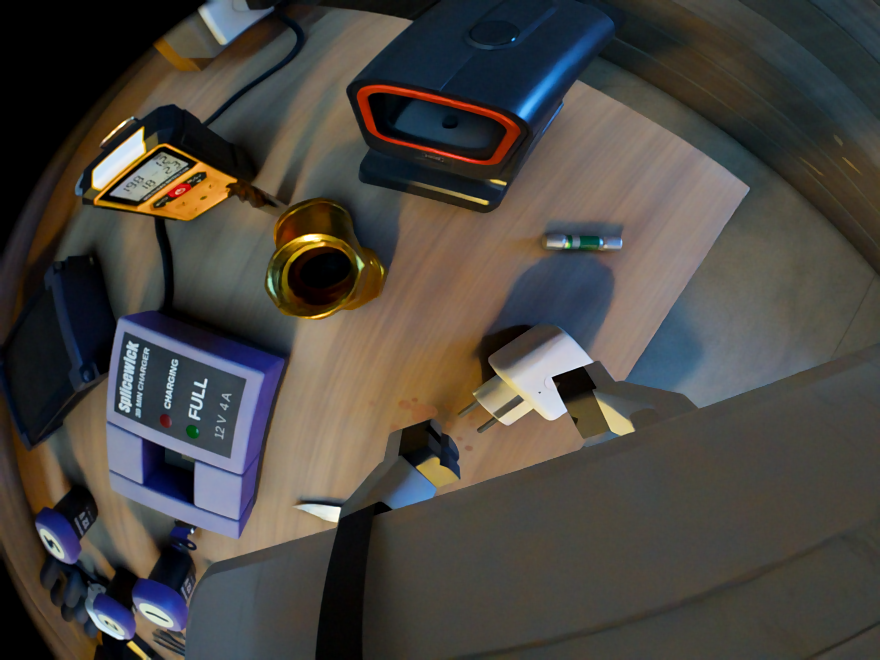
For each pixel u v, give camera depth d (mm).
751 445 64
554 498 63
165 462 165
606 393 99
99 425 133
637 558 51
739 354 1506
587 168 244
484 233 238
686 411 86
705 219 298
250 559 62
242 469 171
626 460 67
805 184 1237
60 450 101
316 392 229
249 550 235
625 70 868
